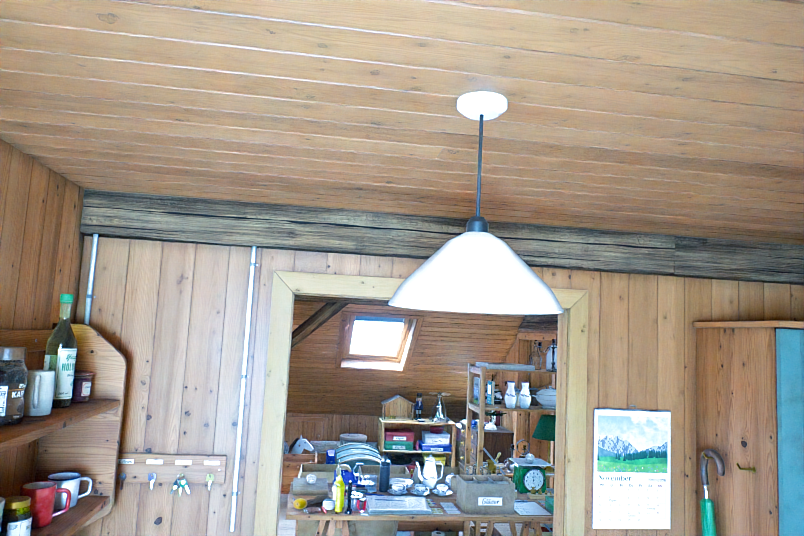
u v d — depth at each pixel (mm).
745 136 1182
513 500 3889
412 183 1687
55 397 1571
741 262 2298
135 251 2023
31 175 1616
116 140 1421
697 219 1967
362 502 3962
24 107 1228
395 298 984
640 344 2253
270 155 1485
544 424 5132
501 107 1052
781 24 772
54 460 1769
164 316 2016
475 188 1708
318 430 8375
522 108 1096
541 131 1212
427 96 1063
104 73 1035
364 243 2095
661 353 2262
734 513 2021
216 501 1981
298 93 1079
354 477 4364
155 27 864
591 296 2245
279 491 2013
